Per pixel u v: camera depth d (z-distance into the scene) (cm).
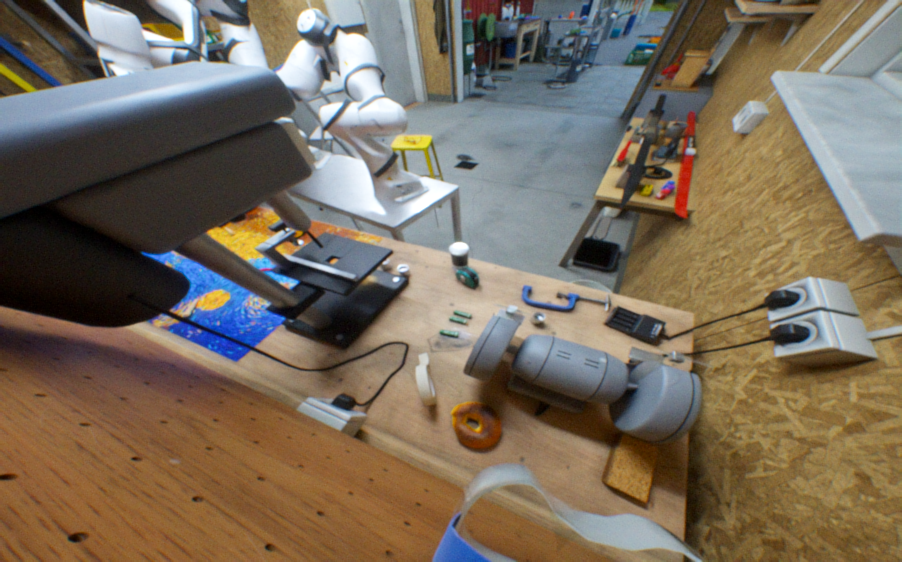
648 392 42.4
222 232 98.5
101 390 21.7
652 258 139.2
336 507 18.2
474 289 78.2
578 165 295.9
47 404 16.9
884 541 28.8
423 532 19.5
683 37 292.3
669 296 101.4
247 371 61.6
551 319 70.8
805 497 36.5
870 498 31.1
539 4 679.0
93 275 26.2
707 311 75.9
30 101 22.7
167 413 22.3
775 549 36.8
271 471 19.6
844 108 60.4
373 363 64.0
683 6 273.2
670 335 66.9
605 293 76.1
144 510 11.9
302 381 61.5
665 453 50.8
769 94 107.1
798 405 42.8
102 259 26.7
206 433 21.5
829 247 51.2
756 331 57.2
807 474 37.5
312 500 17.9
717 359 63.5
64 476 12.0
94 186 24.3
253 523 13.7
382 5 331.1
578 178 277.5
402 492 25.2
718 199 103.3
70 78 166.1
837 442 36.3
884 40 69.9
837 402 38.4
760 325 57.0
